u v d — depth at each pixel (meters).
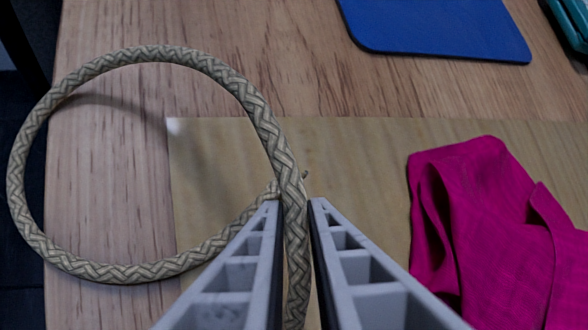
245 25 0.195
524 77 0.260
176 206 0.145
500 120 0.225
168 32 0.179
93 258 0.131
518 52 0.264
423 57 0.228
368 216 0.168
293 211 0.099
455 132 0.207
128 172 0.147
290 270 0.104
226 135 0.163
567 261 0.159
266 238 0.077
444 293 0.160
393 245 0.166
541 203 0.205
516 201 0.200
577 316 0.149
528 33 0.291
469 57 0.240
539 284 0.152
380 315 0.052
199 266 0.138
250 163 0.161
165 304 0.132
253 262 0.065
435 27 0.239
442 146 0.196
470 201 0.156
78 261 0.122
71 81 0.143
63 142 0.143
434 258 0.166
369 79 0.206
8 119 0.852
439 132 0.202
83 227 0.134
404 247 0.167
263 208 0.100
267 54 0.191
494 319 0.144
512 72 0.256
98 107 0.153
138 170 0.148
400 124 0.196
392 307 0.051
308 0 0.217
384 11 0.228
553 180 0.220
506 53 0.257
